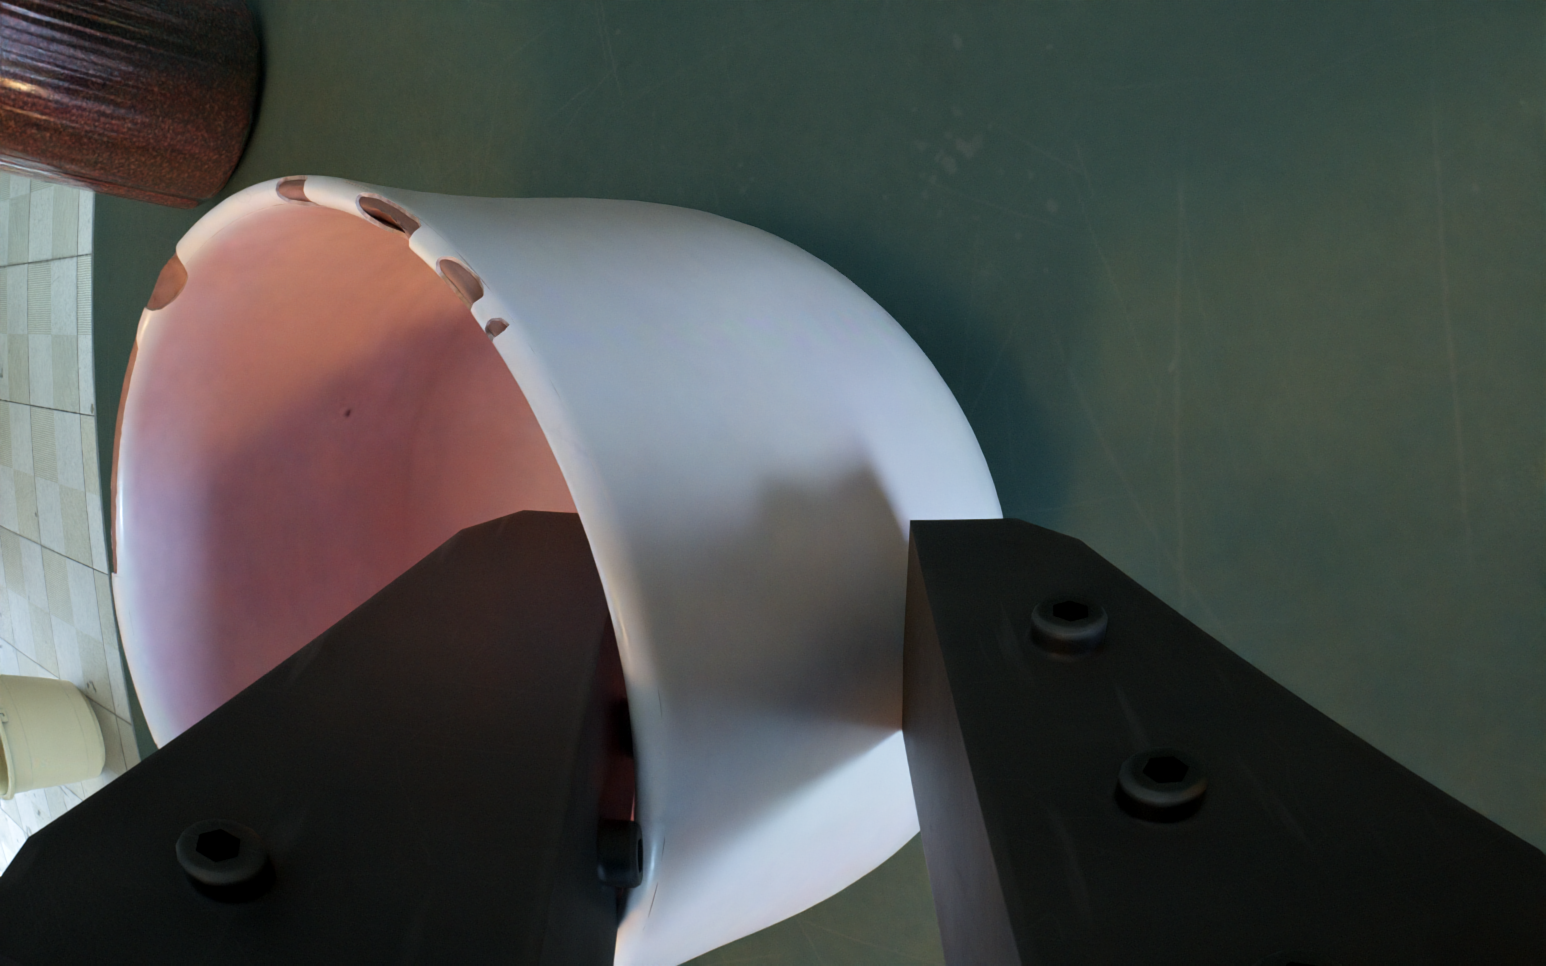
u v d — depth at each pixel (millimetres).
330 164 233
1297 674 126
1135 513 142
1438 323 131
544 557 90
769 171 181
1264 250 144
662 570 82
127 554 114
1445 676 117
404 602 80
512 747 64
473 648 75
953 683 75
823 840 93
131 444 118
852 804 95
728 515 92
